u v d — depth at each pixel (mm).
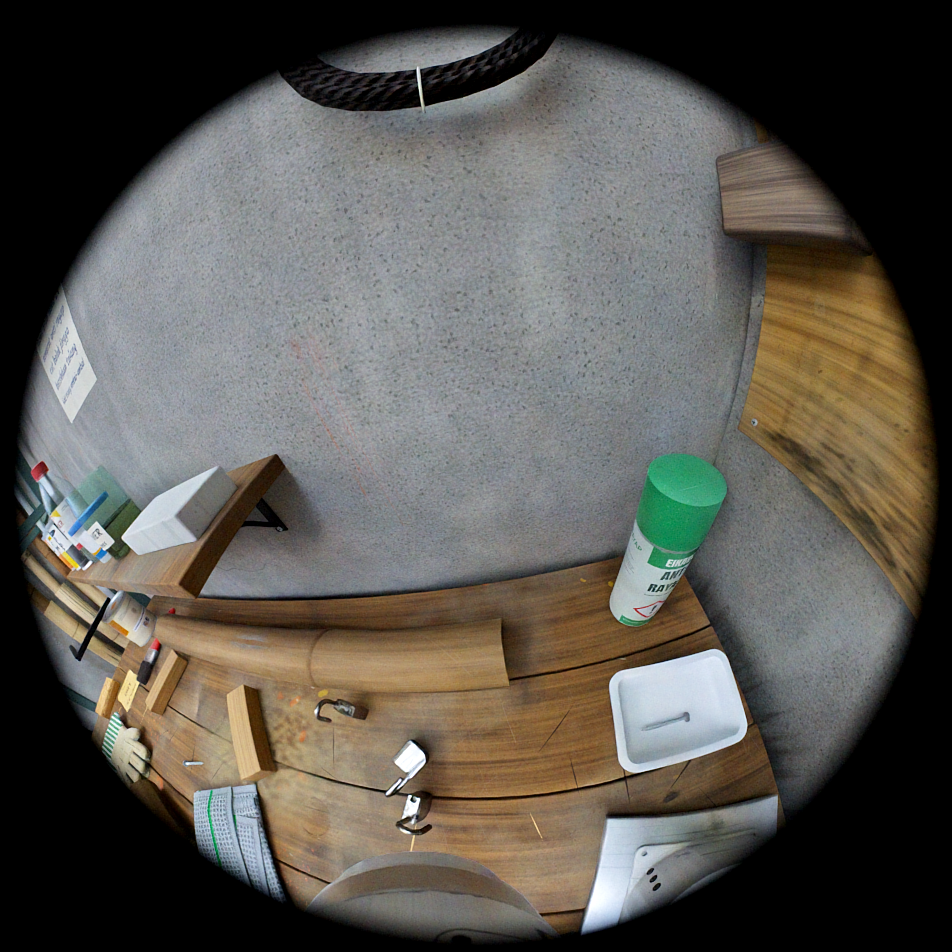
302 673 260
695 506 147
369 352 198
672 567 191
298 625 375
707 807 98
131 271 94
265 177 93
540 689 254
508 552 371
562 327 193
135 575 137
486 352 205
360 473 274
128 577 137
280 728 238
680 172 99
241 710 231
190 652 295
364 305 174
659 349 201
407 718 251
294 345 186
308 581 413
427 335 194
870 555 74
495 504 311
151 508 172
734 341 188
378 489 289
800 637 143
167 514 140
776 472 185
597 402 235
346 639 285
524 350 205
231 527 178
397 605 380
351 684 254
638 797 136
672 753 148
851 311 60
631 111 71
